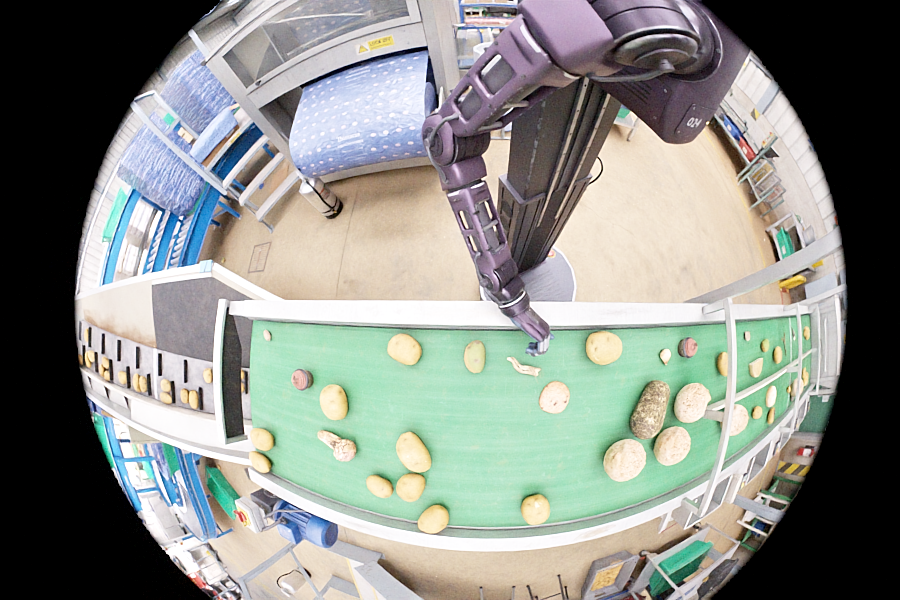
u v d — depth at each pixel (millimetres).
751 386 432
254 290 872
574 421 536
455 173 333
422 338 617
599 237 1490
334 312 601
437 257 1556
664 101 127
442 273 1530
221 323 605
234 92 558
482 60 160
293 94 981
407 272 1553
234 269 1772
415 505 517
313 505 481
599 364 560
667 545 800
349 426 581
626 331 569
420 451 505
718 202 1460
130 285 373
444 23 714
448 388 585
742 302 1228
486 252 411
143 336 488
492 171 1672
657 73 78
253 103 719
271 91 701
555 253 1236
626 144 1668
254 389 628
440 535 450
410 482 487
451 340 609
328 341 638
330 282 1597
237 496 1211
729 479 323
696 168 1568
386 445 564
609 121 358
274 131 1017
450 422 566
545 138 368
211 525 717
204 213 1392
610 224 1504
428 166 1736
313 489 539
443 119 250
